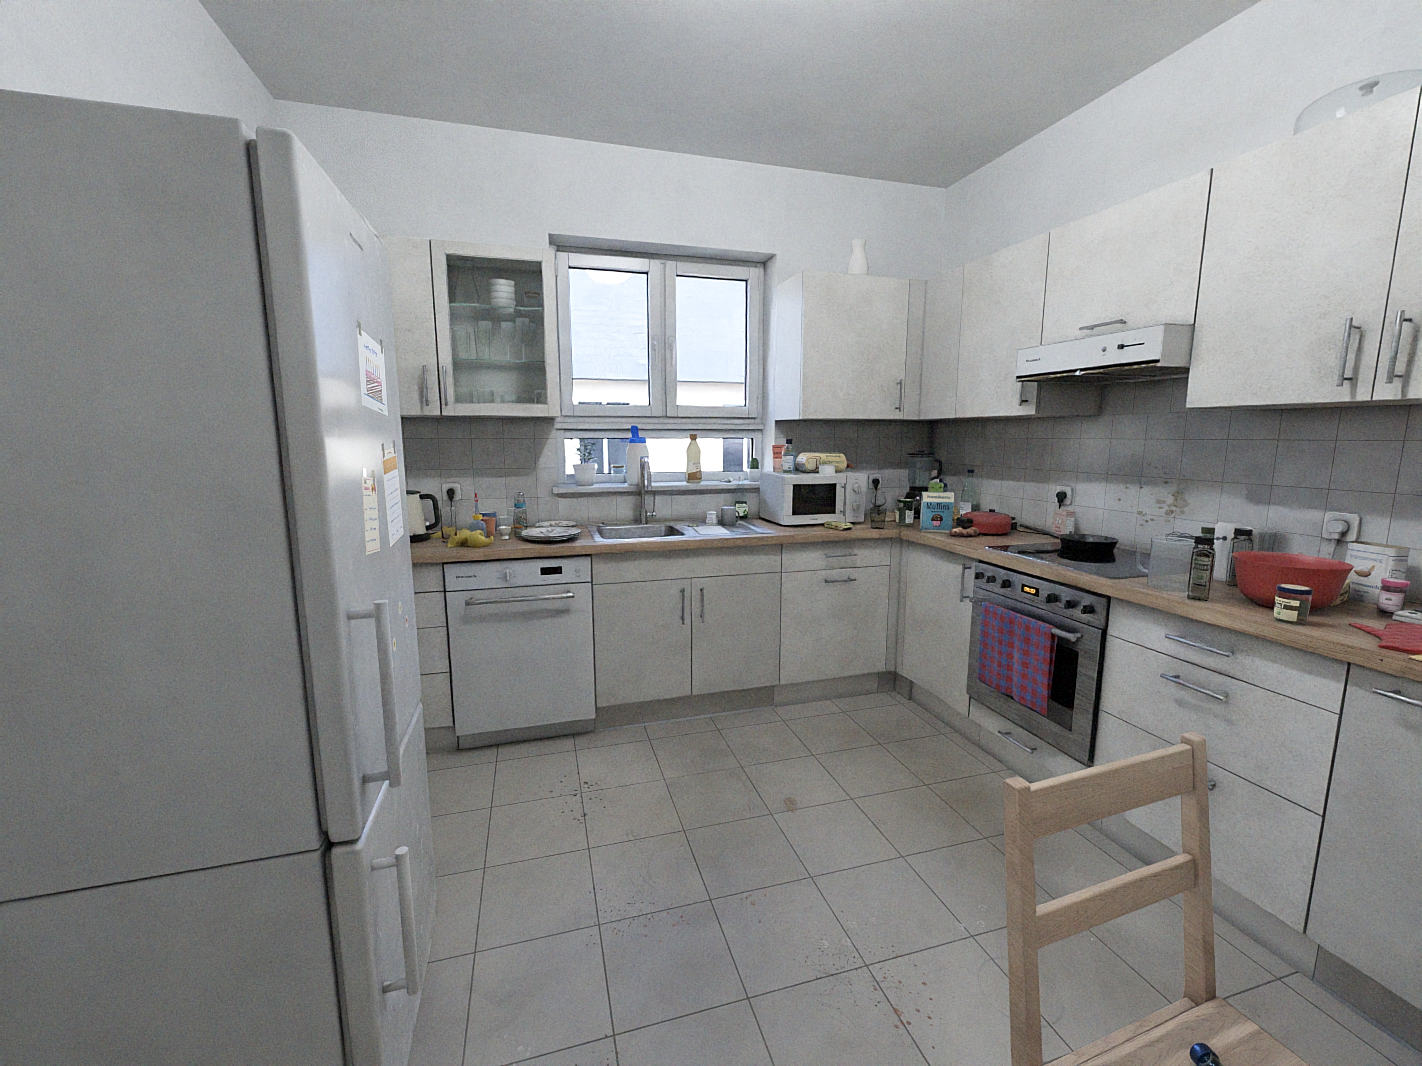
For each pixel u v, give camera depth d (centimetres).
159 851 94.6
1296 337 162.8
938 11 201.7
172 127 82.4
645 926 169.2
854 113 265.7
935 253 350.8
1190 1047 90.8
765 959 158.5
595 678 269.8
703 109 262.4
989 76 238.2
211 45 203.7
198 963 98.5
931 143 293.0
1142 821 186.9
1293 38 188.8
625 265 317.9
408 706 142.9
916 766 250.9
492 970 155.3
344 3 197.8
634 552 266.4
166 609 90.2
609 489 313.3
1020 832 85.1
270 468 91.4
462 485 295.9
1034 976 85.9
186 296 85.5
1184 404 224.4
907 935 166.1
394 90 247.8
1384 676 131.6
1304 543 191.0
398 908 125.5
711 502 333.3
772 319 333.9
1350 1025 140.6
